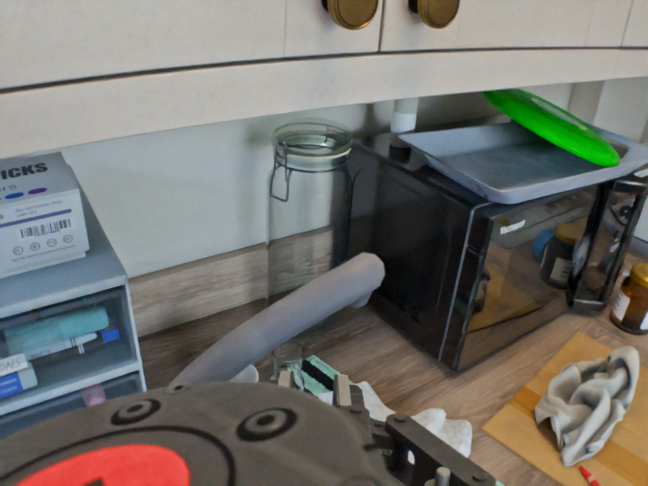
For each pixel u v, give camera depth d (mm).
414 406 689
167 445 56
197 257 796
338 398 238
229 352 88
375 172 764
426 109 921
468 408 689
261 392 64
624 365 693
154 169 694
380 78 400
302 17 340
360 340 799
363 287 91
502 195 606
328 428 52
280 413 57
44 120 281
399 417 217
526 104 709
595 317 877
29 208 381
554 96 1118
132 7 280
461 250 658
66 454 58
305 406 58
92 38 276
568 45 511
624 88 1132
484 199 646
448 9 371
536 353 790
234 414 60
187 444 55
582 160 790
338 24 332
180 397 68
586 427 607
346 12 327
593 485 575
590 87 1104
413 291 756
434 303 725
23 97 269
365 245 827
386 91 409
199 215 765
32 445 62
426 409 685
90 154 636
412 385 722
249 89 344
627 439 642
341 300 90
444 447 198
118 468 52
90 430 63
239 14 316
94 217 489
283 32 338
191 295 796
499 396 710
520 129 838
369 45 380
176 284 772
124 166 669
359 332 815
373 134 880
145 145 672
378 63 392
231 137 737
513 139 828
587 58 540
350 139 686
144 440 58
